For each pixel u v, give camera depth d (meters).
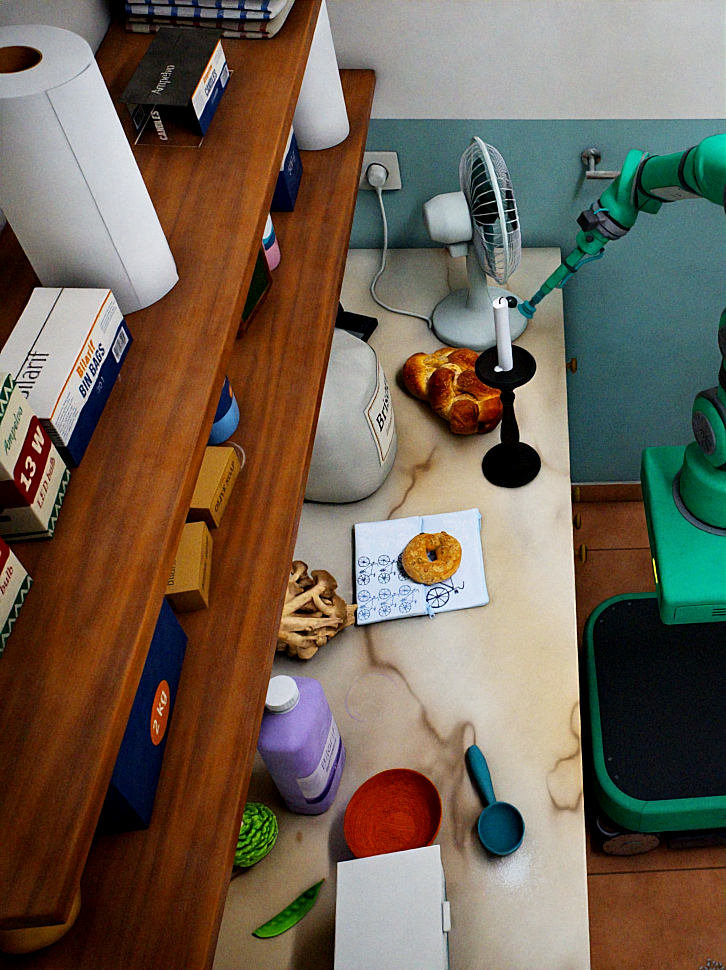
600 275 2.196
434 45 1.785
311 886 1.276
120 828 0.919
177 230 1.021
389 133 1.907
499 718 1.426
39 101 0.782
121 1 1.320
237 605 1.079
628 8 1.756
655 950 2.068
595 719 2.104
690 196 1.424
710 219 2.102
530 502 1.678
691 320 2.314
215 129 1.140
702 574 1.539
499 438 1.769
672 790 2.012
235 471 1.186
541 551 1.614
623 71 1.843
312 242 1.484
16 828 0.635
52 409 0.780
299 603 1.424
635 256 2.163
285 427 1.246
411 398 1.825
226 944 1.233
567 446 1.763
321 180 1.585
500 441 1.764
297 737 1.189
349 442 1.558
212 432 1.203
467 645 1.499
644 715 2.113
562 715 1.432
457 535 1.615
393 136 1.912
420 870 1.172
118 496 0.801
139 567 0.759
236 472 1.190
